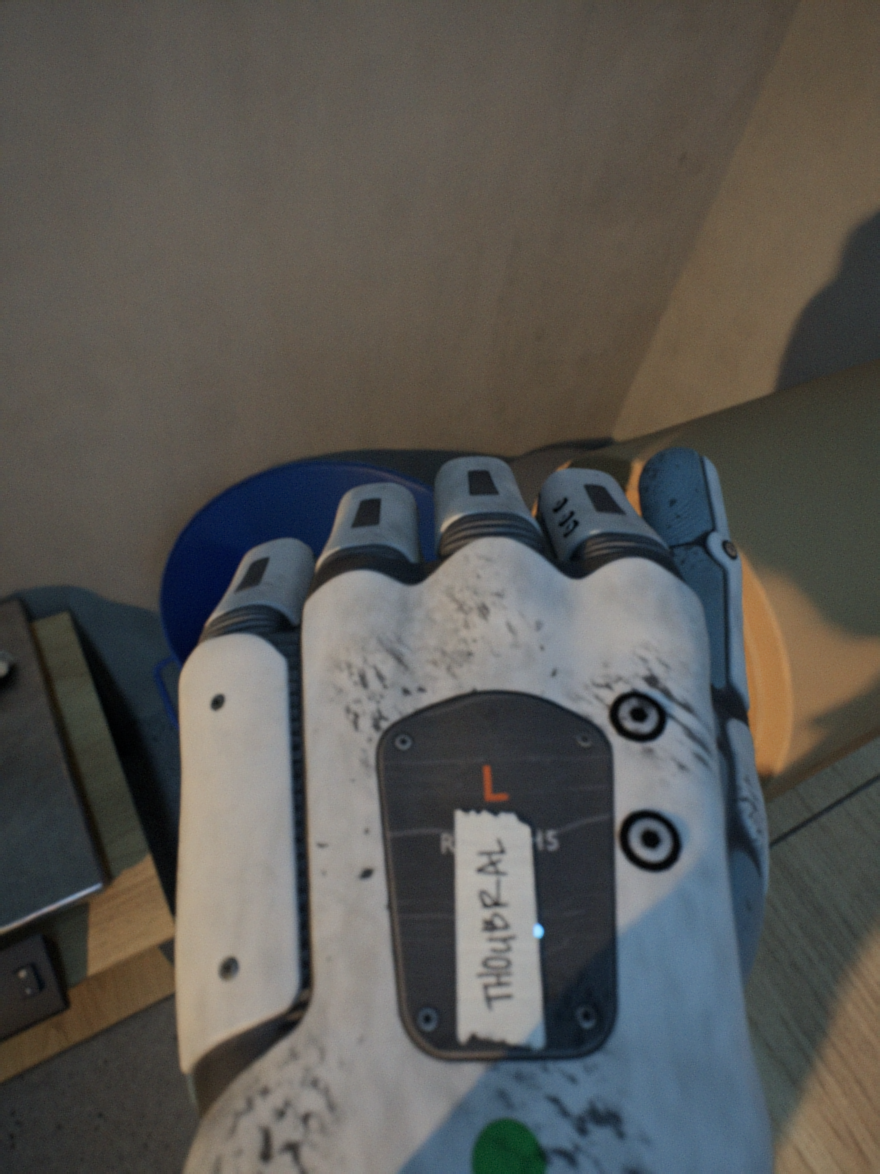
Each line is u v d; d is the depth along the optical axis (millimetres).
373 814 93
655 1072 76
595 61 795
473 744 96
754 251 1016
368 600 110
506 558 112
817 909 460
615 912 86
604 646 106
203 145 674
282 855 92
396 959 83
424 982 82
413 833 91
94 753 903
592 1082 76
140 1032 1107
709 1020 80
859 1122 399
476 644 105
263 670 105
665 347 1212
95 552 998
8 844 778
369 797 94
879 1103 405
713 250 1073
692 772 96
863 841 488
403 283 899
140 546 1030
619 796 93
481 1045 77
